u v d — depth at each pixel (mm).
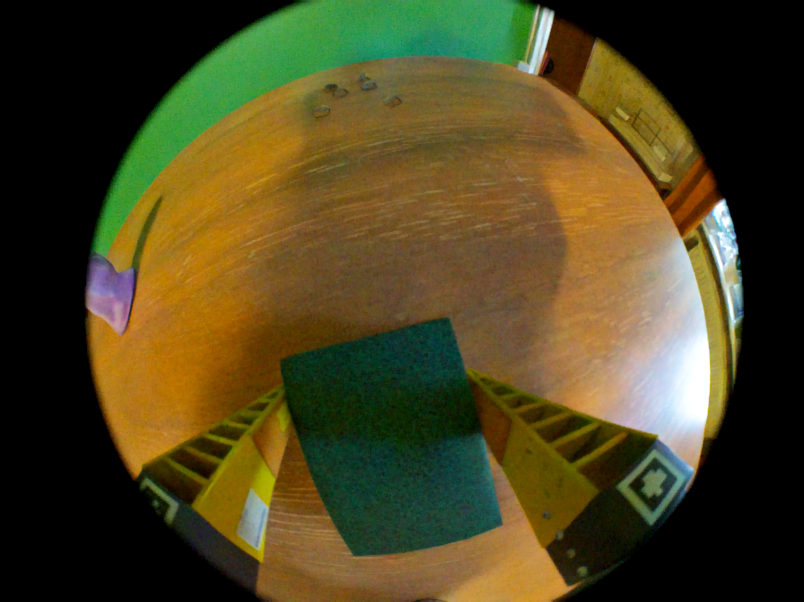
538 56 215
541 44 169
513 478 59
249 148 174
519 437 59
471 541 91
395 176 154
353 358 89
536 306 130
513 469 60
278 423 75
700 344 122
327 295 130
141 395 99
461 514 73
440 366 90
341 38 174
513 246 140
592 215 153
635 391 115
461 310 129
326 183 153
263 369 118
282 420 79
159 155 160
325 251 137
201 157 185
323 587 66
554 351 123
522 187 155
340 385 86
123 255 149
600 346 124
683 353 120
